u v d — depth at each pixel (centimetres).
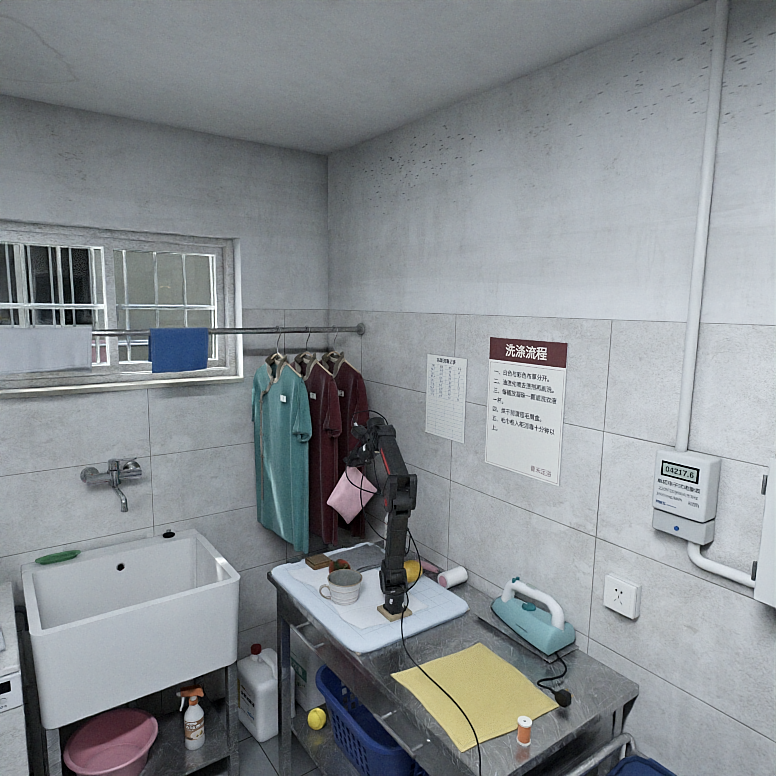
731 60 119.9
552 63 155.9
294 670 243.8
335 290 261.0
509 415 177.8
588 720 134.7
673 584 138.2
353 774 191.2
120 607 218.8
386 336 230.0
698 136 126.4
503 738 128.4
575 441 158.6
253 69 163.2
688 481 127.1
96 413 215.1
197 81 172.8
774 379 117.3
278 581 197.6
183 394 233.3
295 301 257.5
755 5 115.6
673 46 129.5
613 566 151.5
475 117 181.5
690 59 126.6
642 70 135.8
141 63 160.3
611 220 145.1
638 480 143.9
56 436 208.3
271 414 228.0
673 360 134.3
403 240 216.7
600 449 152.3
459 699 140.5
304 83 173.0
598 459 153.0
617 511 149.4
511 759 122.5
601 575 154.8
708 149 121.2
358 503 203.6
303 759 226.9
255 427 242.2
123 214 212.0
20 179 192.3
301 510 216.6
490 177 178.0
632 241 140.9
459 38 142.1
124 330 188.8
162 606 182.6
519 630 164.6
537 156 162.7
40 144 194.3
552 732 130.4
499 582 187.0
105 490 220.5
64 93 184.7
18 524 204.8
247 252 241.6
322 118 205.5
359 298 244.9
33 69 165.7
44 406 204.8
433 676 149.0
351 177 243.3
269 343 252.5
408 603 181.6
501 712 136.2
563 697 138.1
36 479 206.3
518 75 164.4
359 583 180.5
